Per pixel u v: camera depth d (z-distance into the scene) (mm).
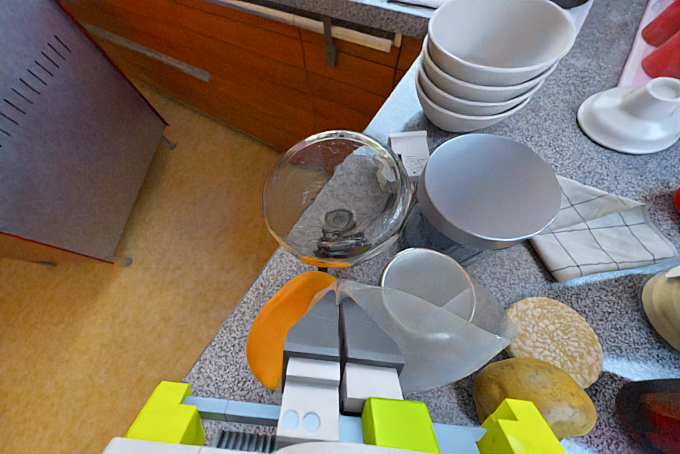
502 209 186
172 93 1583
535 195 187
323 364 104
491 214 185
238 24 791
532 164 198
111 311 1201
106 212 1136
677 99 280
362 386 97
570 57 397
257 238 1276
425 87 308
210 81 1187
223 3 731
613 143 319
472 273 281
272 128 1221
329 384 100
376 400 88
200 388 263
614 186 304
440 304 244
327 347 107
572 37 245
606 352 239
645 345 238
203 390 262
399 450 75
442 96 289
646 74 359
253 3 683
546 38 275
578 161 323
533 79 276
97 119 1087
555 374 186
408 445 77
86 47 1036
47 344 1169
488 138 212
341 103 820
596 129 327
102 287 1257
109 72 1137
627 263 260
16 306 1265
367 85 706
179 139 1623
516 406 96
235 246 1271
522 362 201
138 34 1207
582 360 230
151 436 88
